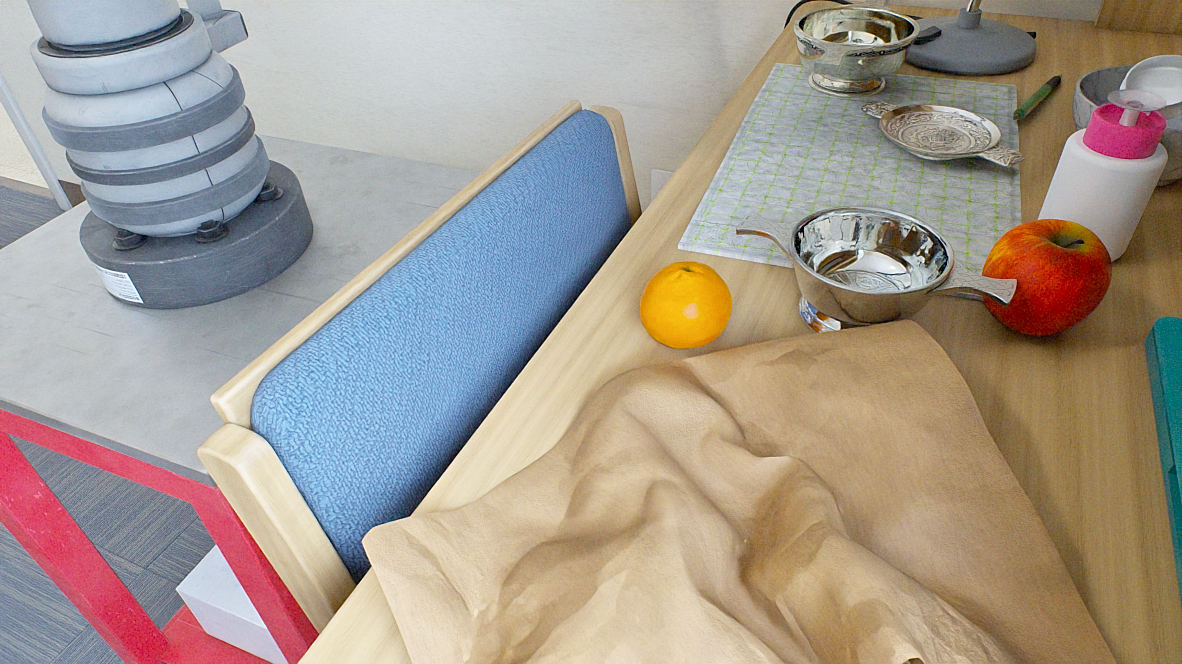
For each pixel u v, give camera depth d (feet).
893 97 2.552
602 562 1.135
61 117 1.796
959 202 2.036
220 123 1.926
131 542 4.377
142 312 2.028
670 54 3.899
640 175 4.413
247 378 1.396
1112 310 1.690
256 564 1.803
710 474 1.358
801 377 1.431
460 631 1.157
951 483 1.221
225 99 1.912
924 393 1.300
